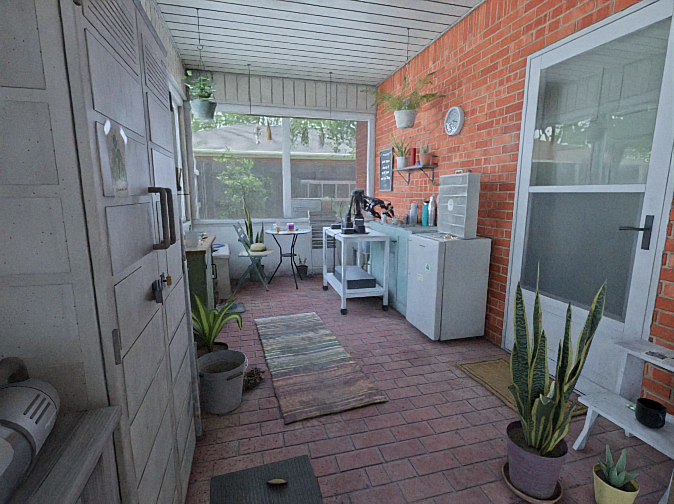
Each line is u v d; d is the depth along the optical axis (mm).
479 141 2815
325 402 1960
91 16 619
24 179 576
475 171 2880
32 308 610
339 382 2170
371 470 1489
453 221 2789
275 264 4908
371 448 1617
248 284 4504
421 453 1586
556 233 2166
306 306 3637
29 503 437
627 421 1432
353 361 2434
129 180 788
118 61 758
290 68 4168
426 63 3553
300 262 4898
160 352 994
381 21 3021
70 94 581
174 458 1122
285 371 2297
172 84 3616
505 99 2521
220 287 3848
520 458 1336
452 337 2739
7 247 585
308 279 4770
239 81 4369
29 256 596
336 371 2303
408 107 3167
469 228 2604
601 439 1680
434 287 2645
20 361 521
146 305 887
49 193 590
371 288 3532
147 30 1019
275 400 1989
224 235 4659
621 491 1242
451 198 2806
